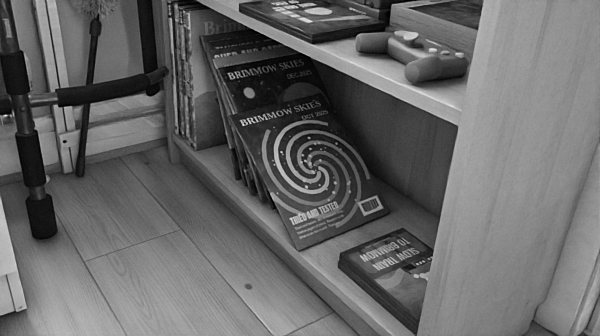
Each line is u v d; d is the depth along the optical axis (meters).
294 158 1.017
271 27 0.839
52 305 0.919
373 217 1.028
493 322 0.823
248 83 1.090
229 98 1.063
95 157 1.330
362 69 0.700
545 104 0.648
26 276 0.976
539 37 0.584
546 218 0.778
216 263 1.029
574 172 0.769
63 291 0.948
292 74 1.143
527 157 0.675
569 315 0.888
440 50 0.688
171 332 0.880
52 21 1.121
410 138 1.060
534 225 0.766
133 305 0.927
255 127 1.023
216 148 1.244
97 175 1.277
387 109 1.092
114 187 1.236
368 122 1.147
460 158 0.607
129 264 1.016
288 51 1.166
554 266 0.868
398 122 1.076
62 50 1.155
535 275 0.840
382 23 0.832
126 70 1.310
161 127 1.405
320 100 1.117
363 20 0.837
